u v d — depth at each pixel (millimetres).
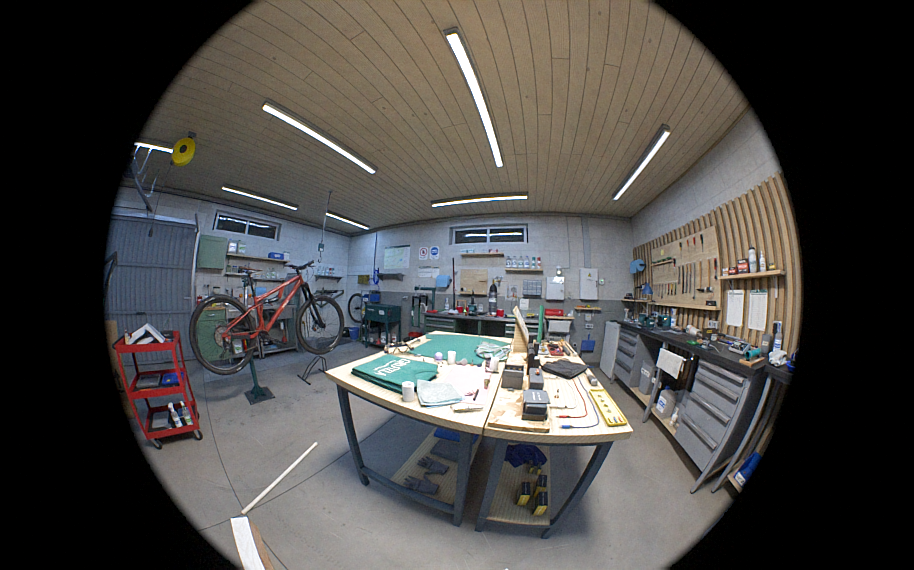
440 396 662
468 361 1072
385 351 1039
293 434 997
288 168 1553
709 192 584
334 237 4233
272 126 842
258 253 2441
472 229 3672
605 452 368
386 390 687
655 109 486
